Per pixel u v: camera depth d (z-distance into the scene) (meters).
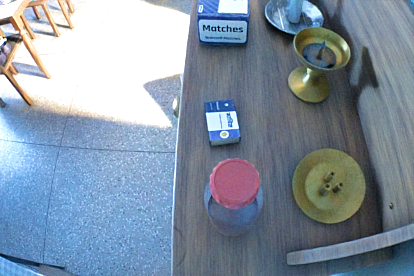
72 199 1.424
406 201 0.221
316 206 0.279
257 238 0.263
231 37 0.402
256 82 0.379
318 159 0.309
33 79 1.961
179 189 0.293
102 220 1.371
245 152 0.320
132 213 1.414
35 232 1.254
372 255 0.243
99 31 2.278
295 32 0.438
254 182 0.175
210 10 0.377
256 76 0.385
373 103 0.308
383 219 0.260
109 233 1.330
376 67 0.299
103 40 2.208
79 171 1.537
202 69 0.391
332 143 0.327
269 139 0.330
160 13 2.400
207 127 0.321
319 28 0.337
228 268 0.243
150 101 1.856
